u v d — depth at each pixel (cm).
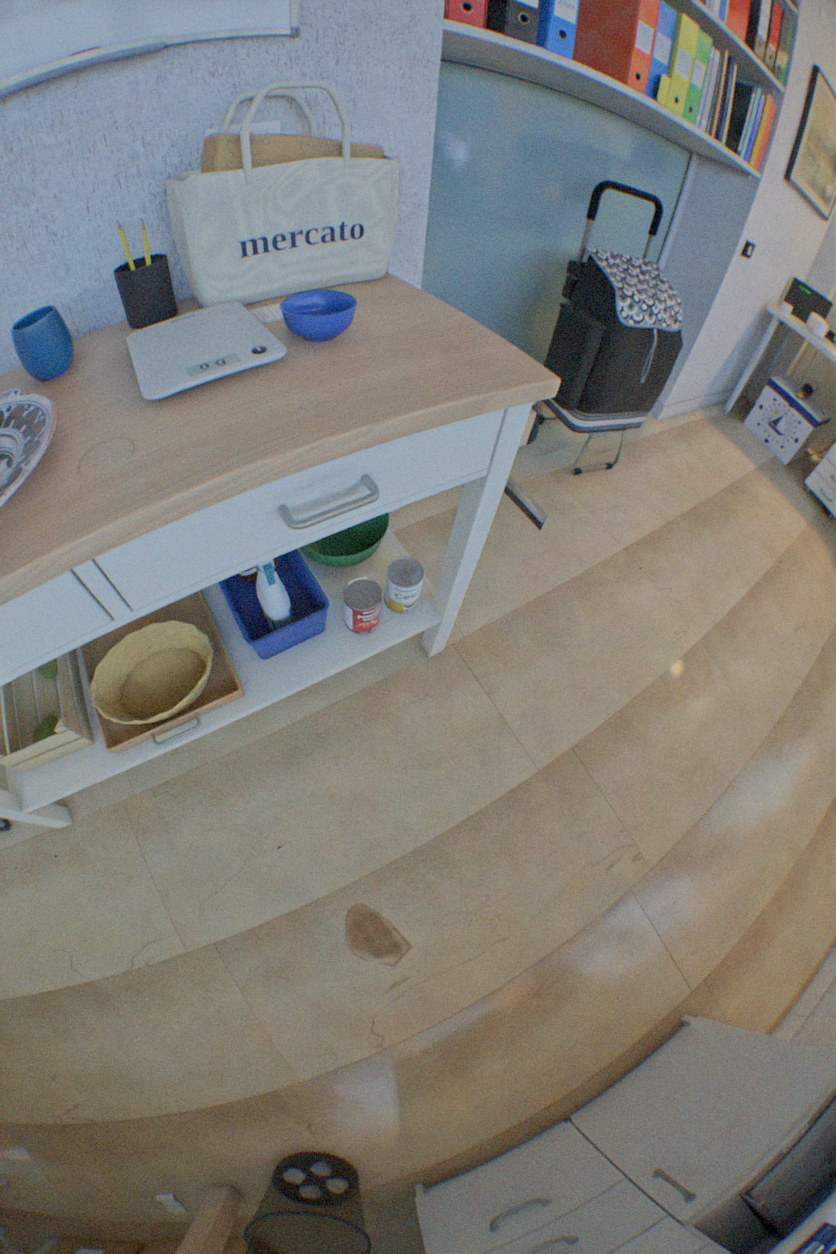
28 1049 54.2
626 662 115.9
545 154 79.5
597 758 102.2
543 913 83.2
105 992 68.4
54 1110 44.6
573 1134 43.0
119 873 84.8
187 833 91.4
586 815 94.9
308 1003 72.6
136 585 44.4
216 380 45.2
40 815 77.8
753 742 102.1
